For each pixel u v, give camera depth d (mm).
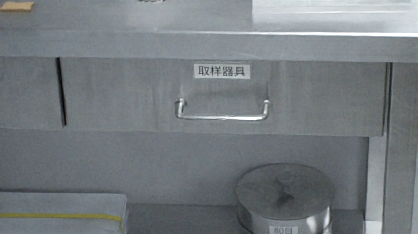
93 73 1495
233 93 1492
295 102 1491
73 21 1452
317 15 1448
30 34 1440
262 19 1443
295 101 1490
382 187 2144
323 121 1501
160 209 2231
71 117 1531
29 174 2278
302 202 2045
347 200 2245
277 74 1473
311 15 1449
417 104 1472
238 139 2197
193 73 1481
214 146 2210
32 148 2247
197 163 2232
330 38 1408
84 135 2222
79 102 1518
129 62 1482
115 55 1445
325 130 1507
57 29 1435
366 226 2165
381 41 1404
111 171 2258
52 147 2242
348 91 1476
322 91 1479
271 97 1490
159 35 1426
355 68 1459
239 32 1416
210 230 2167
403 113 1480
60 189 2290
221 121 1469
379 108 1484
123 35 1430
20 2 1506
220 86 1488
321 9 1459
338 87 1474
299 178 2112
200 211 2221
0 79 1511
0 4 1503
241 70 1472
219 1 1493
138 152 2231
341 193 2238
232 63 1469
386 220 1564
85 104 1519
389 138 1501
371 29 1410
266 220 2022
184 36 1424
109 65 1487
